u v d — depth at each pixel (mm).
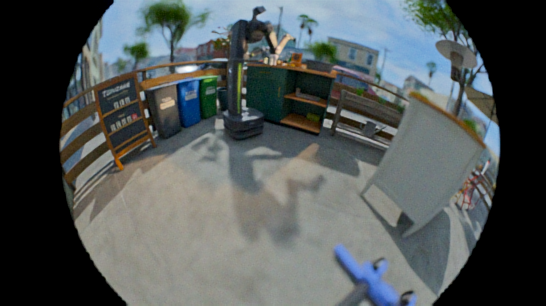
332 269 459
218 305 237
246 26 872
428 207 404
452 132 269
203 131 1516
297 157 1307
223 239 562
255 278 409
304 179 1057
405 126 552
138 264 207
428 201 412
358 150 1598
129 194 535
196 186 826
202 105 1704
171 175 844
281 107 1728
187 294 228
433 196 383
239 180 959
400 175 617
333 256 528
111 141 541
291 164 1203
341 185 1030
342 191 971
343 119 2014
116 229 265
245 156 1216
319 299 313
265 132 1677
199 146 1241
